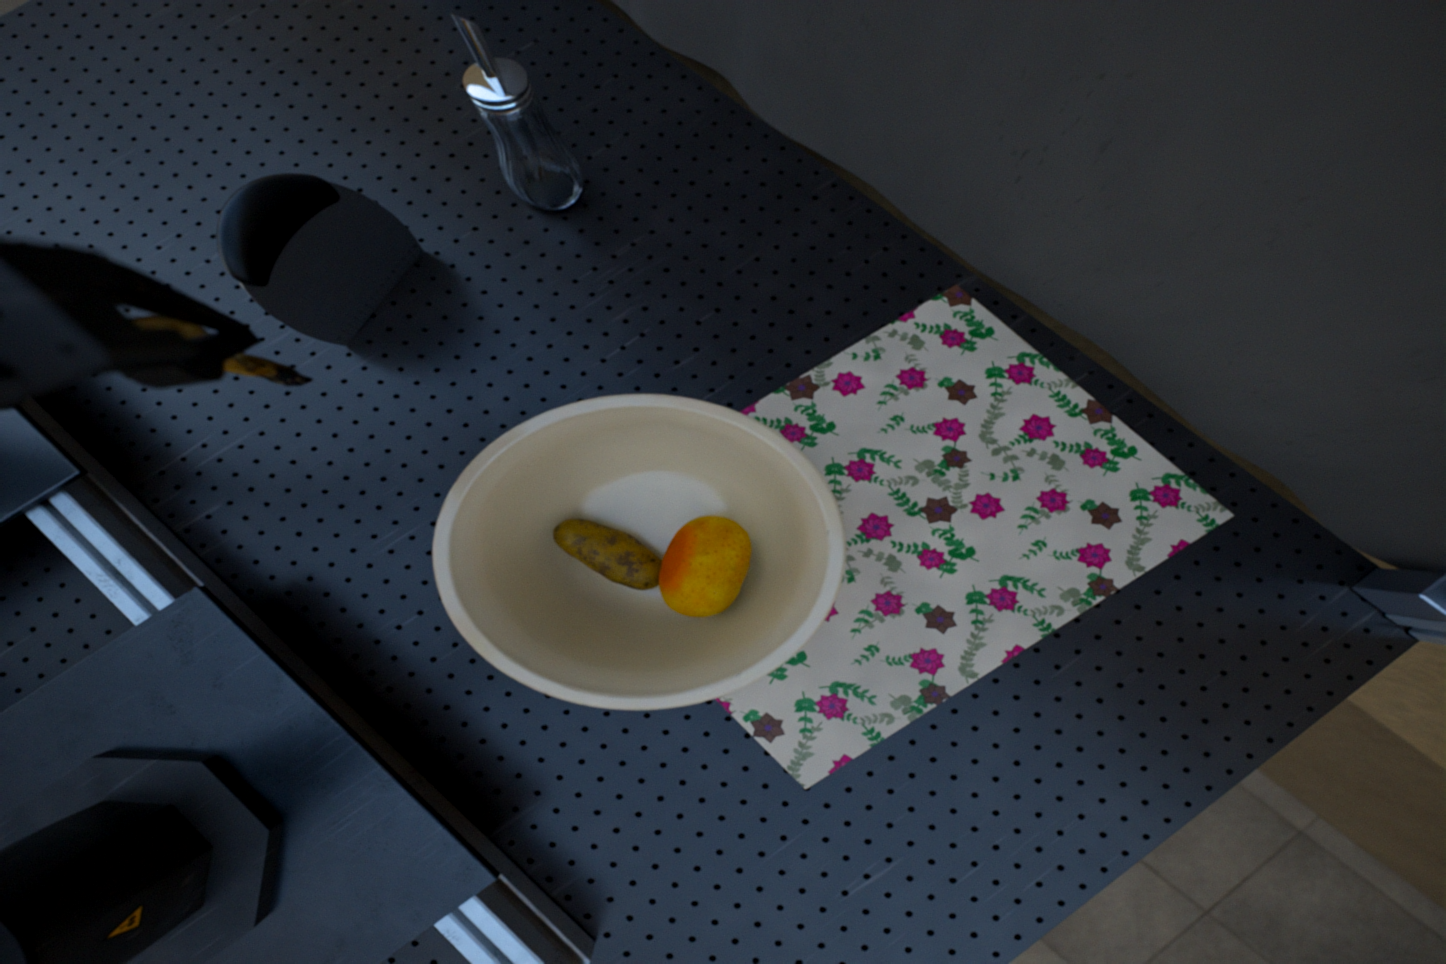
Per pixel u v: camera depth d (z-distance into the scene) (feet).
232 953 0.928
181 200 1.301
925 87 0.967
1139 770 1.081
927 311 1.216
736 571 0.894
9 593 1.175
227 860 0.921
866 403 1.189
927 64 0.930
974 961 1.039
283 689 0.988
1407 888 3.520
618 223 1.270
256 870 0.918
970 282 1.232
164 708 0.987
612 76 1.325
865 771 1.091
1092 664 1.111
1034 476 1.159
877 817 1.078
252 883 0.915
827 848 1.072
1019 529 1.144
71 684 0.996
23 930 0.702
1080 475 1.158
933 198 1.153
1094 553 1.134
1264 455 1.118
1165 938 3.507
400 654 1.141
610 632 0.936
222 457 1.209
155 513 1.194
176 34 1.366
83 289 0.335
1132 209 0.888
